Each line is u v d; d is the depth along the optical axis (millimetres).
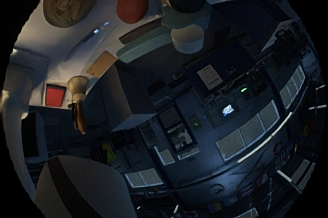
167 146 4158
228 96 3433
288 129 1891
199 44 125
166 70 1991
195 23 123
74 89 193
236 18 584
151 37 137
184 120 4031
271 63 2587
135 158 4671
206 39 1507
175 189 3453
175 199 3673
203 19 118
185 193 3565
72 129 1982
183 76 2627
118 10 95
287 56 1905
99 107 1931
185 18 122
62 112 1243
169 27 133
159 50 1374
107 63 230
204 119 3759
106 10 103
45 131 1156
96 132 3226
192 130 3870
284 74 2198
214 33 1392
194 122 3829
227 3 495
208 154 3518
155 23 149
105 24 124
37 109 672
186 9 93
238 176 2833
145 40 140
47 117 986
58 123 1370
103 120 2637
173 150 4054
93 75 234
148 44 146
